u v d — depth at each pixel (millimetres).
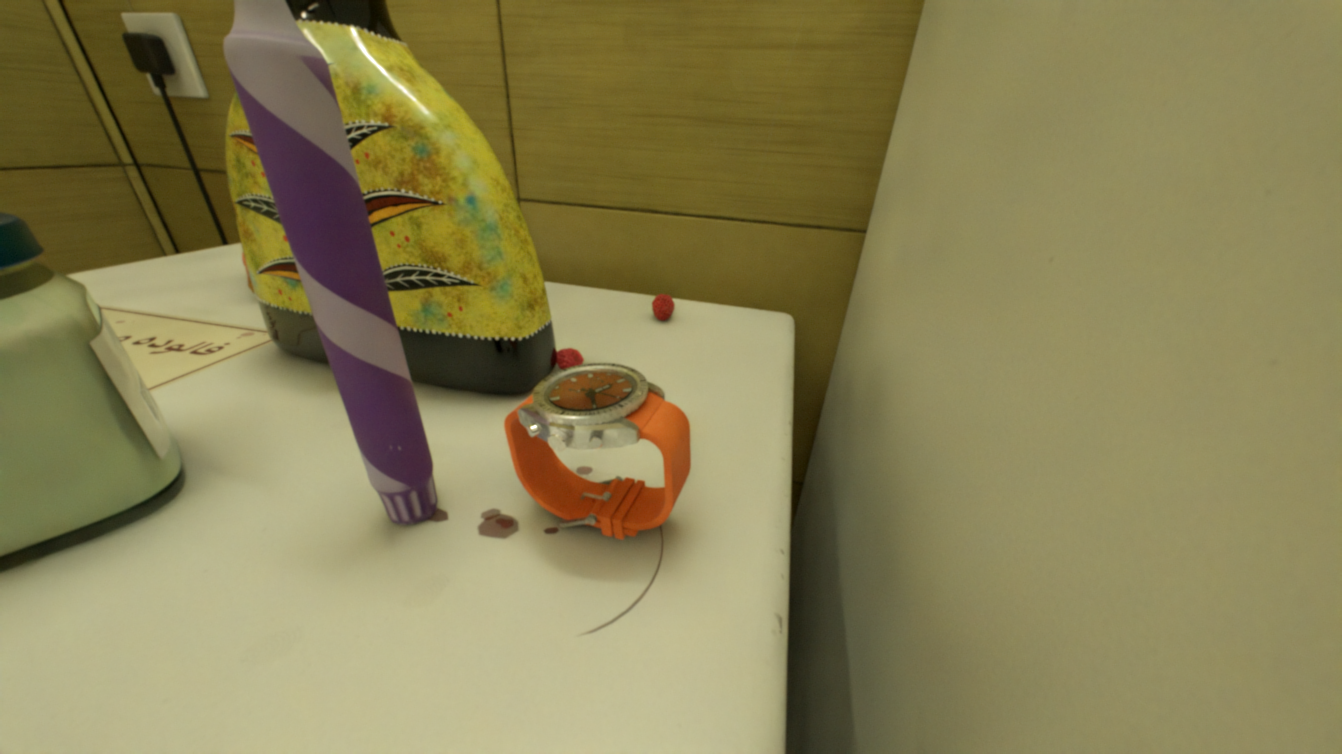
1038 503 116
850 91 402
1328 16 68
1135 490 88
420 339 260
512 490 206
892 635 198
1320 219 65
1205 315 80
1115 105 112
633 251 520
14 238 149
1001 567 127
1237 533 69
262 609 151
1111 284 103
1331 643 57
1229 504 71
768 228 472
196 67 551
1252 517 67
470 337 253
